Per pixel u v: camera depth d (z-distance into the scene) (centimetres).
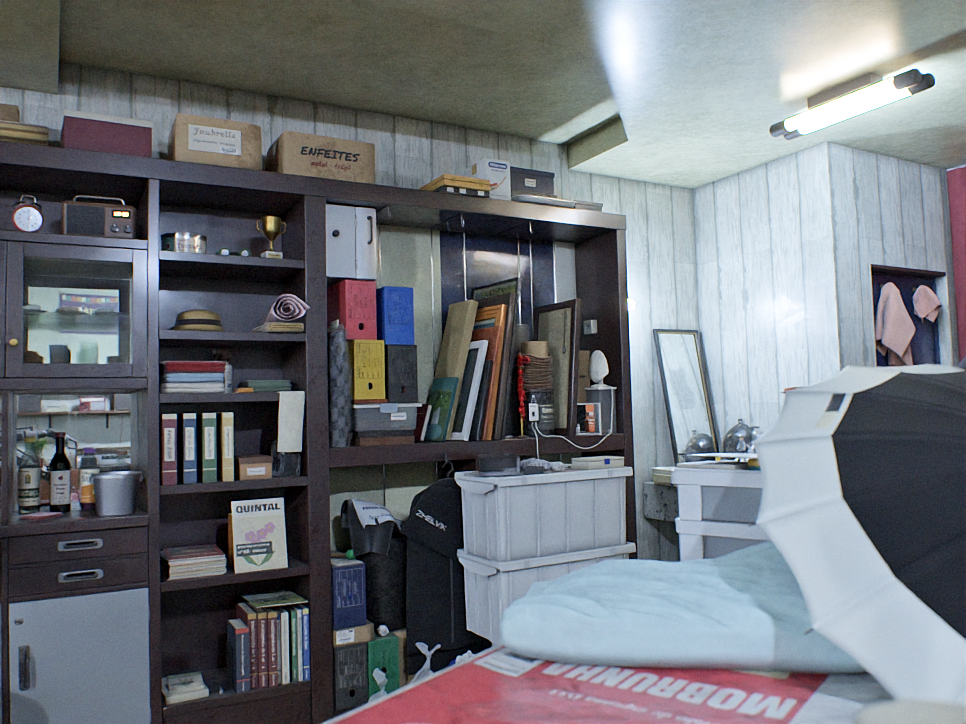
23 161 270.9
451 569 336.2
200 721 288.8
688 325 471.6
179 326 306.0
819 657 156.7
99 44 300.5
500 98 367.5
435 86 351.7
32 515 275.6
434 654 332.4
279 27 292.7
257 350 343.7
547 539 319.2
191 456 294.4
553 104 376.5
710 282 468.0
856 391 187.1
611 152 407.4
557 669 168.8
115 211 294.8
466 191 354.9
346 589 316.7
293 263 317.0
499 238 408.0
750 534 236.3
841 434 171.5
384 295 335.4
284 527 312.6
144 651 280.4
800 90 329.9
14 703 259.5
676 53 292.5
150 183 291.6
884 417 173.7
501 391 356.3
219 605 328.8
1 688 258.1
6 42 267.0
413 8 254.6
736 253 450.2
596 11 259.6
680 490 251.5
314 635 310.6
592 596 176.3
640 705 146.8
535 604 174.8
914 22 270.3
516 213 369.8
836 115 332.8
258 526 308.0
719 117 360.0
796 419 185.5
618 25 269.7
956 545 142.6
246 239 344.5
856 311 400.0
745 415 443.7
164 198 319.3
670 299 465.9
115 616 276.5
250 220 345.8
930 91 332.7
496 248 406.7
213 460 298.2
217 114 343.6
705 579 180.7
